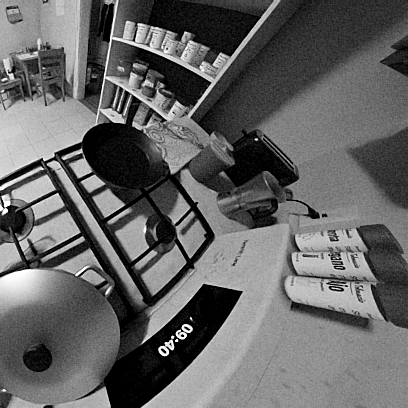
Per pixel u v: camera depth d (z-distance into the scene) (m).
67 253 0.330
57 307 0.148
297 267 0.082
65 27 1.176
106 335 0.134
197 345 0.102
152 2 0.418
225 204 0.298
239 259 0.173
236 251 0.196
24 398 0.090
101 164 0.375
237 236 0.228
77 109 1.934
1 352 0.114
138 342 0.171
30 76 2.362
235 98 0.429
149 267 0.309
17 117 1.872
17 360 0.110
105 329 0.138
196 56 0.398
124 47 0.686
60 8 0.993
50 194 0.344
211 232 0.304
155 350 0.135
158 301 0.249
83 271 0.191
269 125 0.340
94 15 1.958
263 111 0.339
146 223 0.358
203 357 0.085
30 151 1.564
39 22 1.458
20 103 2.059
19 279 0.171
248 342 0.066
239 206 0.257
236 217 0.306
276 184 0.163
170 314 0.192
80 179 0.361
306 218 0.150
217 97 0.469
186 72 0.573
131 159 0.385
